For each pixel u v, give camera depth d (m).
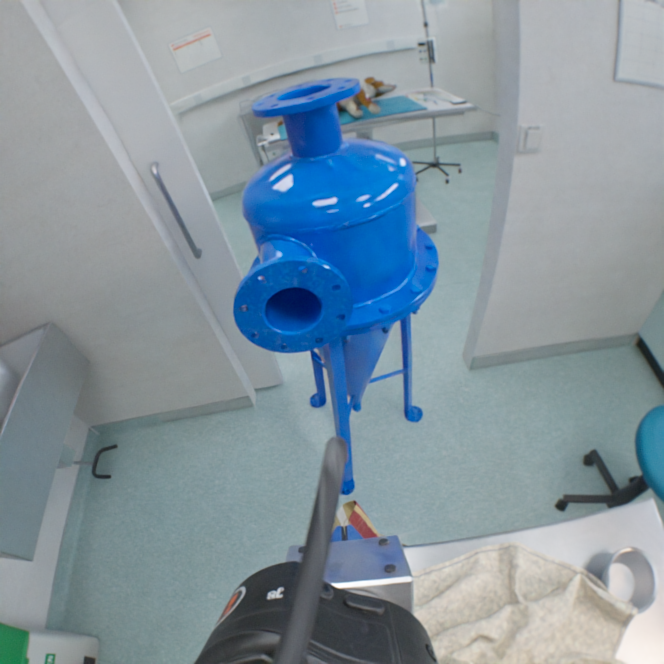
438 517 1.265
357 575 0.164
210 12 1.930
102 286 1.216
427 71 2.165
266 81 2.468
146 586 1.562
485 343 1.357
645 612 0.308
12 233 0.996
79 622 1.573
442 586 0.474
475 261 1.849
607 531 0.398
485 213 2.042
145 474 1.913
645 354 1.128
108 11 0.535
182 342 1.474
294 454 1.652
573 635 0.347
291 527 1.475
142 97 0.748
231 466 1.743
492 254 1.025
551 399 1.287
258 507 1.579
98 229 1.012
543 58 0.440
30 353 1.427
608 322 1.121
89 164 0.825
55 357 1.305
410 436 1.482
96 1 0.508
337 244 0.604
